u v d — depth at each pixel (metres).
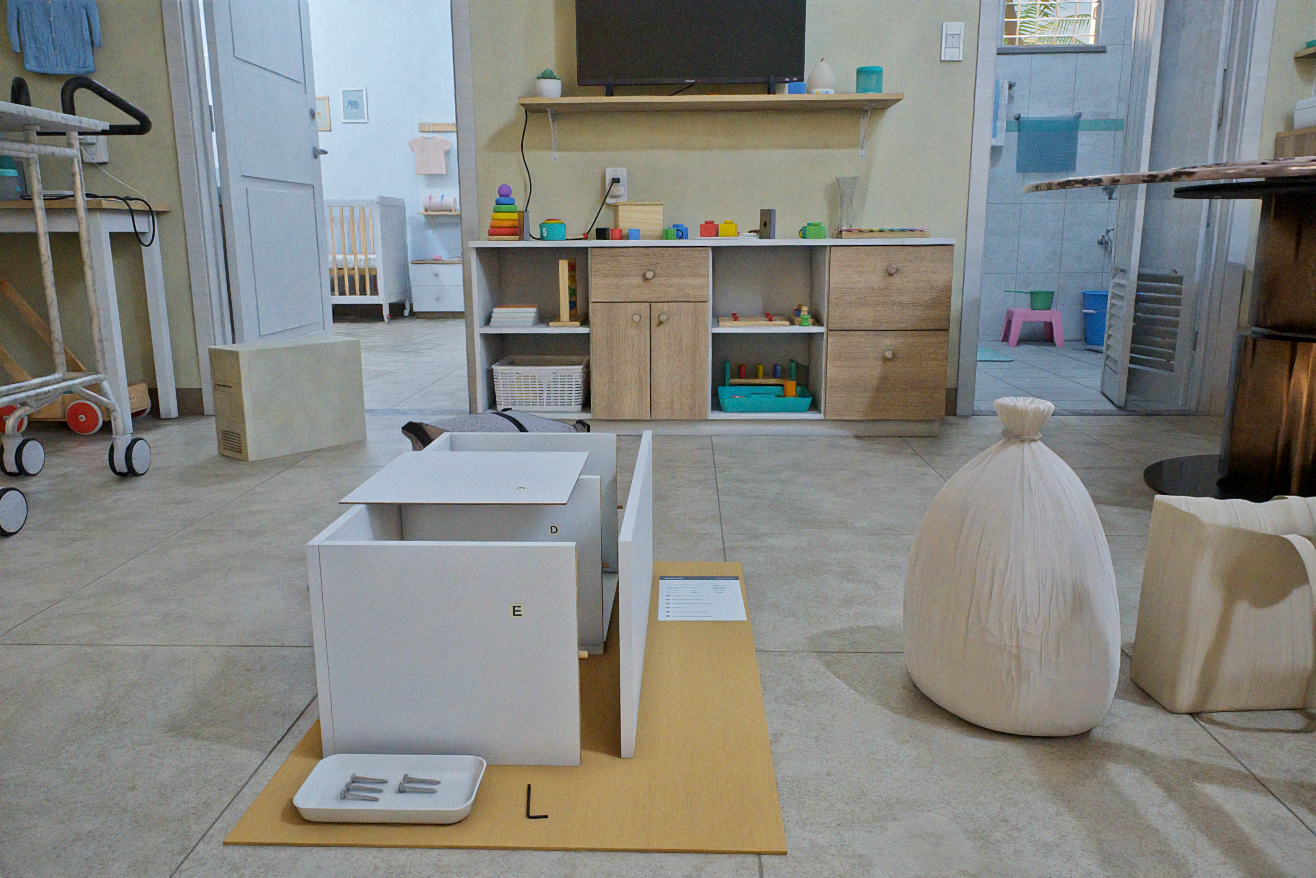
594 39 3.053
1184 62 3.376
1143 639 1.347
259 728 1.263
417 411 3.517
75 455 2.858
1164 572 1.292
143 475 2.612
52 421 3.391
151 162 3.318
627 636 1.143
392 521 1.392
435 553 1.109
